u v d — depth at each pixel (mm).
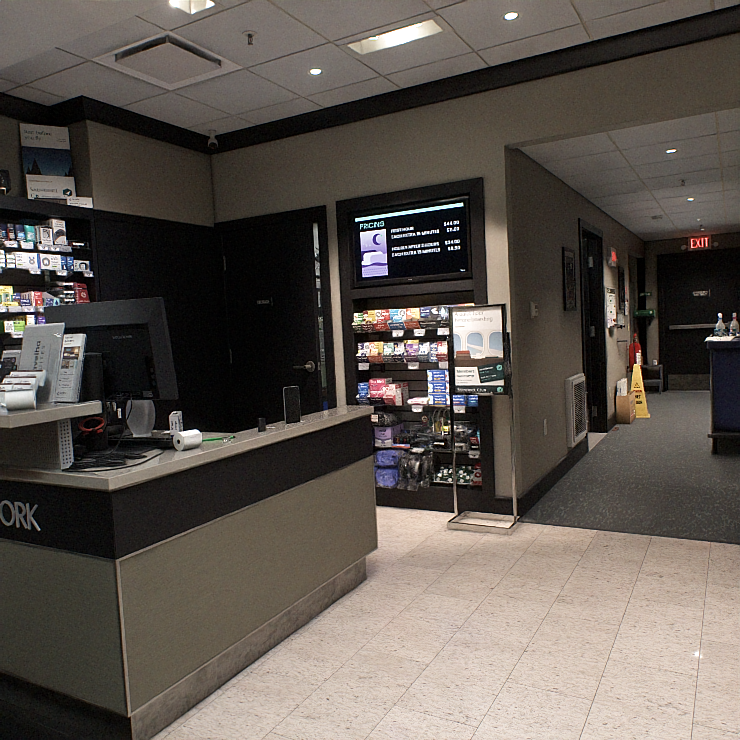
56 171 4336
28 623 2243
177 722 2242
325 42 3597
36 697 2334
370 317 4732
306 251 4843
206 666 2389
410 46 3707
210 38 3475
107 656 2050
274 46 3614
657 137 4322
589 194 6243
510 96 4111
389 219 4604
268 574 2639
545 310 5018
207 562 2337
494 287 4263
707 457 5805
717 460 5671
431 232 4457
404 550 3827
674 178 5697
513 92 4100
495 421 4335
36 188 4260
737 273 10119
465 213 4328
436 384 4521
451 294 4641
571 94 3932
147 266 4748
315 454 2946
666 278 10612
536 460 4733
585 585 3198
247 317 5259
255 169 5127
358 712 2244
